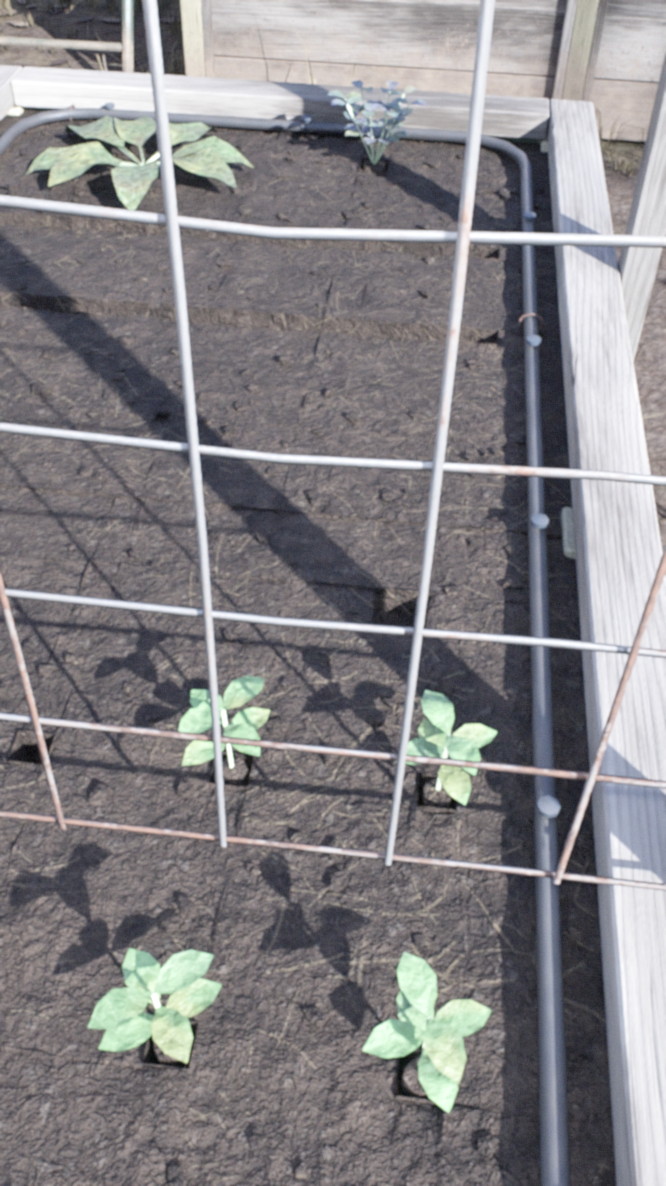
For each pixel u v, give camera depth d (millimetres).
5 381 1122
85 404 1092
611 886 660
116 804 750
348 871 715
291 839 730
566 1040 638
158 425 1070
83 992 655
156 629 873
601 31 2506
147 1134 595
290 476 1016
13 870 715
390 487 1005
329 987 659
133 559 932
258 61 2670
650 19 2499
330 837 737
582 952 679
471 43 2582
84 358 1152
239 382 1126
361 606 888
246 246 1337
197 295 1248
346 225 1384
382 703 820
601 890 684
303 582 914
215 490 997
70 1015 646
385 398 1108
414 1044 575
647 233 1171
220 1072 621
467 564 934
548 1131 584
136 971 601
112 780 767
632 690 771
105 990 656
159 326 1203
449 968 672
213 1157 591
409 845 730
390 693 822
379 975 664
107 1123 601
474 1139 598
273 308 1231
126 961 605
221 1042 634
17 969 663
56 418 1075
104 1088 613
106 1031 593
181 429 1065
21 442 1047
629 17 2502
